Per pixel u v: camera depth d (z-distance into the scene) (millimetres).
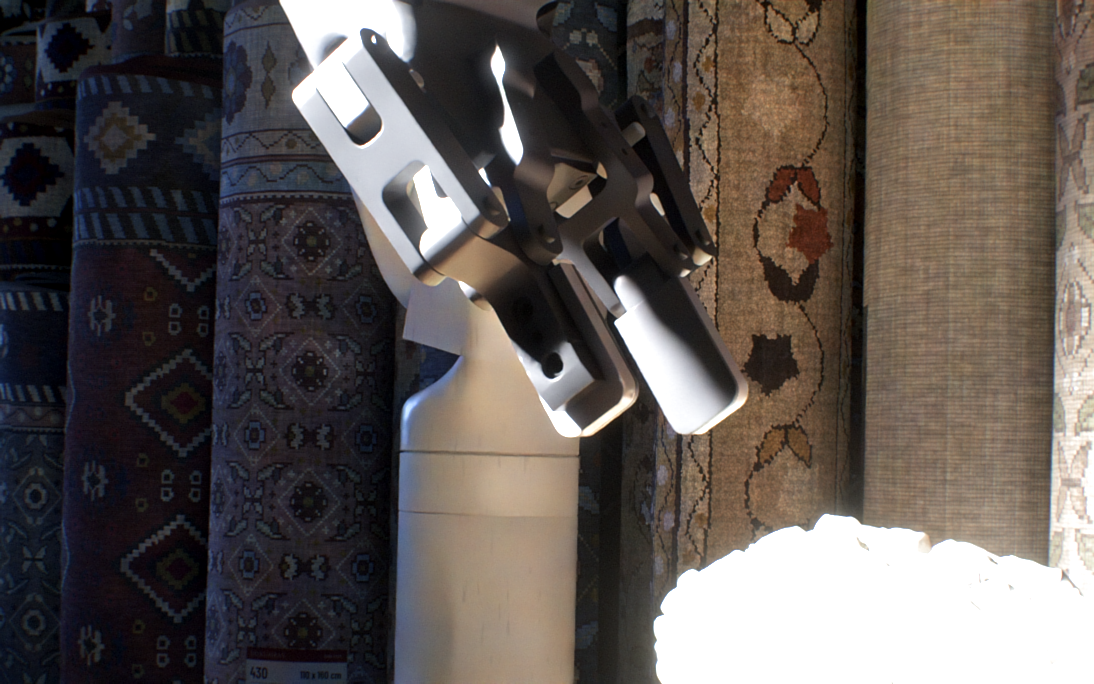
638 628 1163
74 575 1578
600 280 530
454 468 968
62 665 1600
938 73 984
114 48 2004
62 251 1797
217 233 1595
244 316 1404
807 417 1043
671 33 1082
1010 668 640
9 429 1685
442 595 966
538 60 534
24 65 2209
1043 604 660
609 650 1447
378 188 465
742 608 732
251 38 1416
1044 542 958
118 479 1563
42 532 1670
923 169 987
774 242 1041
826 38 1060
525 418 971
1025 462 959
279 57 1402
